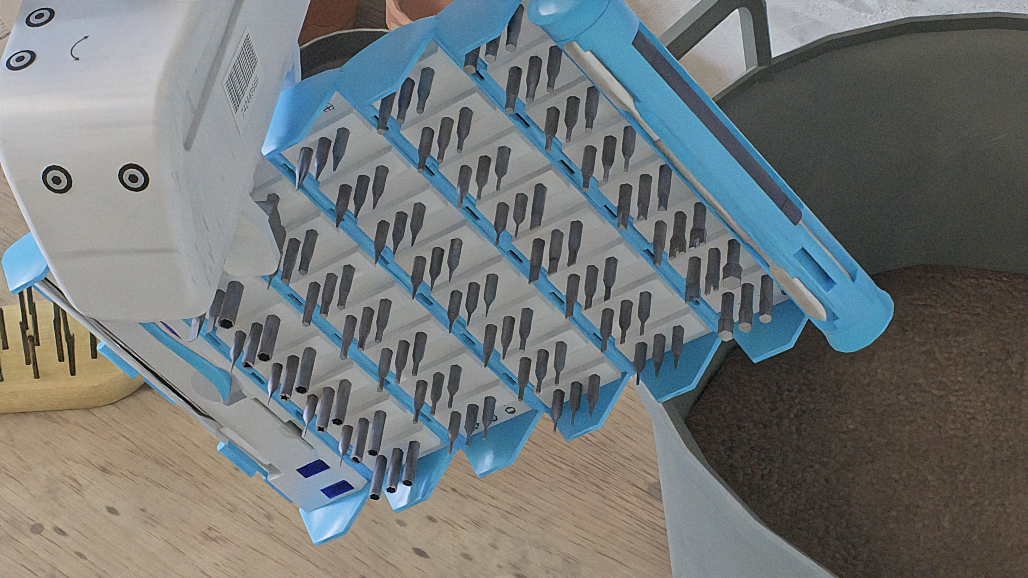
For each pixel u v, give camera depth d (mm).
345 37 1317
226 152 668
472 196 749
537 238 754
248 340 792
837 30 1292
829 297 724
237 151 676
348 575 1164
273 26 711
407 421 829
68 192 623
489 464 814
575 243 740
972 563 1077
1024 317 1189
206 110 656
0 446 1211
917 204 1196
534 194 735
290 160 742
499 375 806
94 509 1185
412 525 1187
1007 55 1152
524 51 700
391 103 712
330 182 747
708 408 1138
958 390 1151
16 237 1318
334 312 791
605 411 791
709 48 1358
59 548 1167
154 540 1173
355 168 742
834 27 1292
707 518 980
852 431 1129
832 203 1177
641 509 1201
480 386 812
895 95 1154
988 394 1150
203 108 656
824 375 1154
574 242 740
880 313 734
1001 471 1117
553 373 803
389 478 826
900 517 1094
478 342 795
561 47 670
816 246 716
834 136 1153
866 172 1174
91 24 634
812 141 1146
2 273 1298
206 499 1193
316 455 843
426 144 720
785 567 917
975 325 1182
